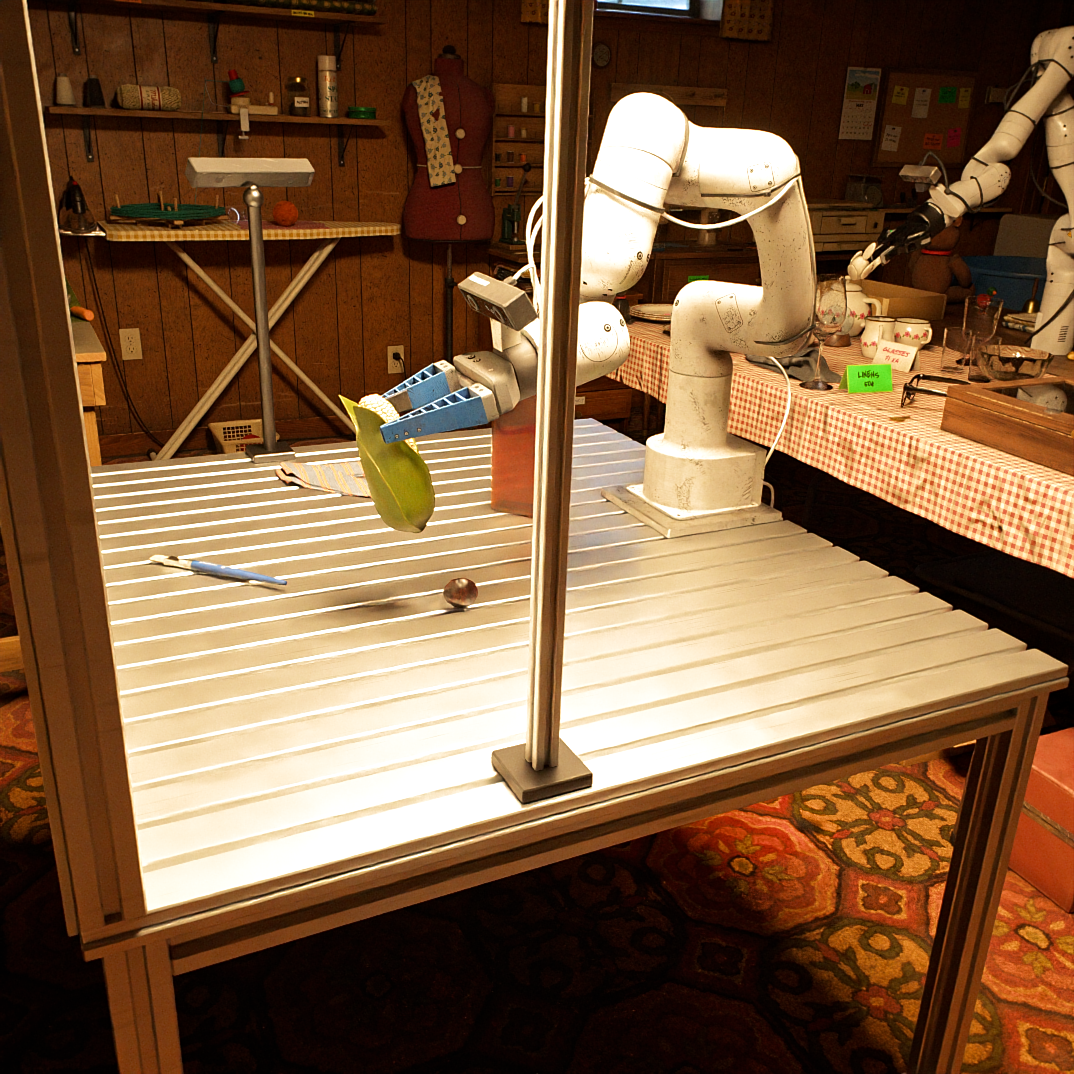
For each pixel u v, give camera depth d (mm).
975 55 5167
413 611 1083
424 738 862
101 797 632
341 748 845
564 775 799
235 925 707
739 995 1629
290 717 886
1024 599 2858
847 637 1061
